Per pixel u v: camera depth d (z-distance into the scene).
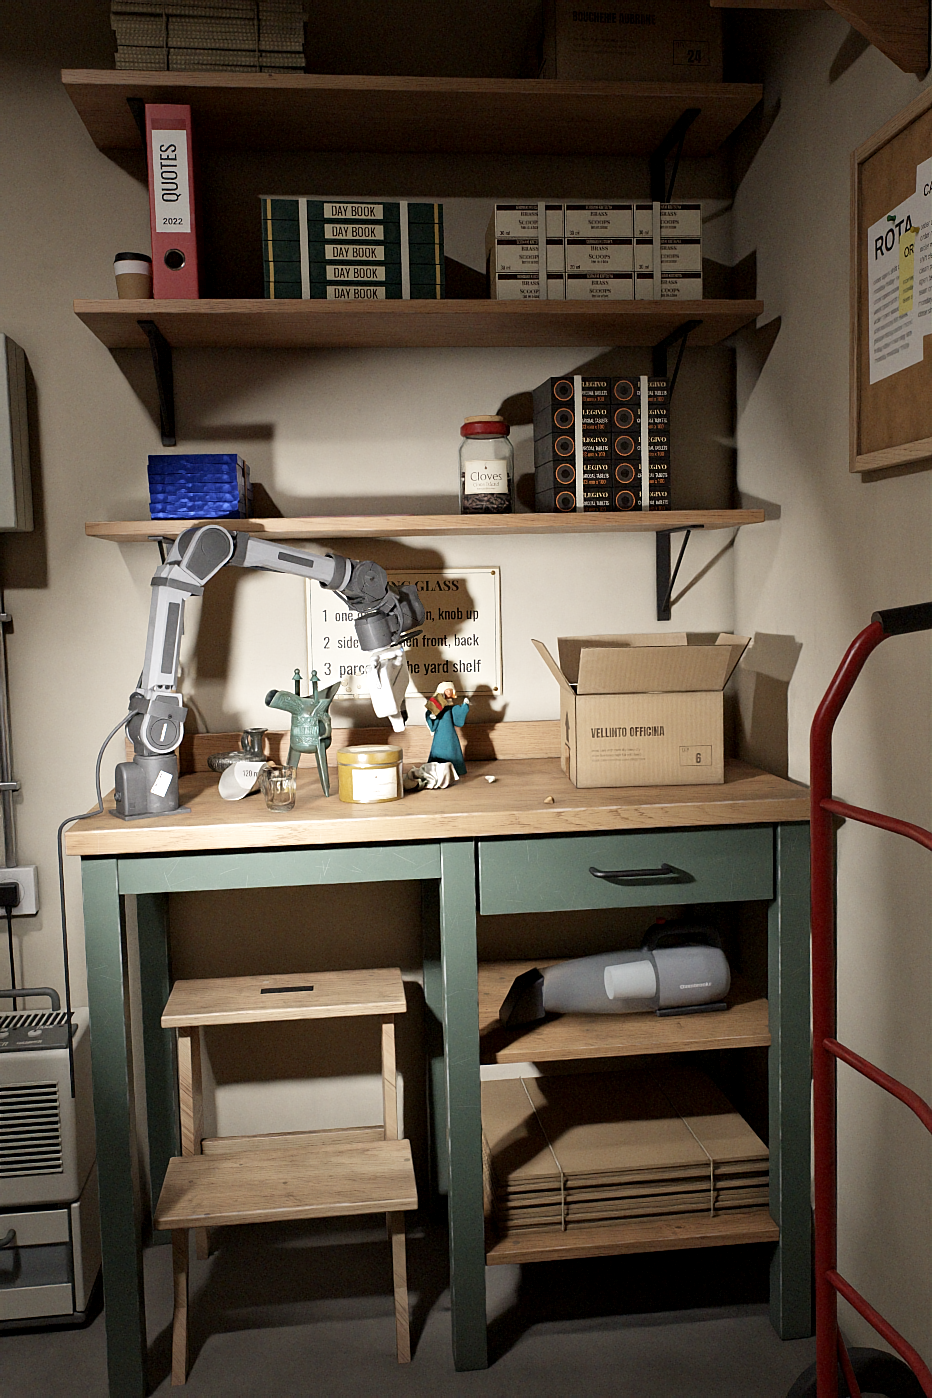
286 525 1.887
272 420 2.137
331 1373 1.801
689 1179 1.877
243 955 2.210
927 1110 1.208
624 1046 1.820
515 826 1.712
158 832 1.656
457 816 1.701
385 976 2.100
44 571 2.115
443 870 1.731
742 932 2.276
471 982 1.749
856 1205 1.804
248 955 2.211
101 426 2.106
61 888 1.732
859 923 1.759
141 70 1.836
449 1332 1.893
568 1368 1.799
